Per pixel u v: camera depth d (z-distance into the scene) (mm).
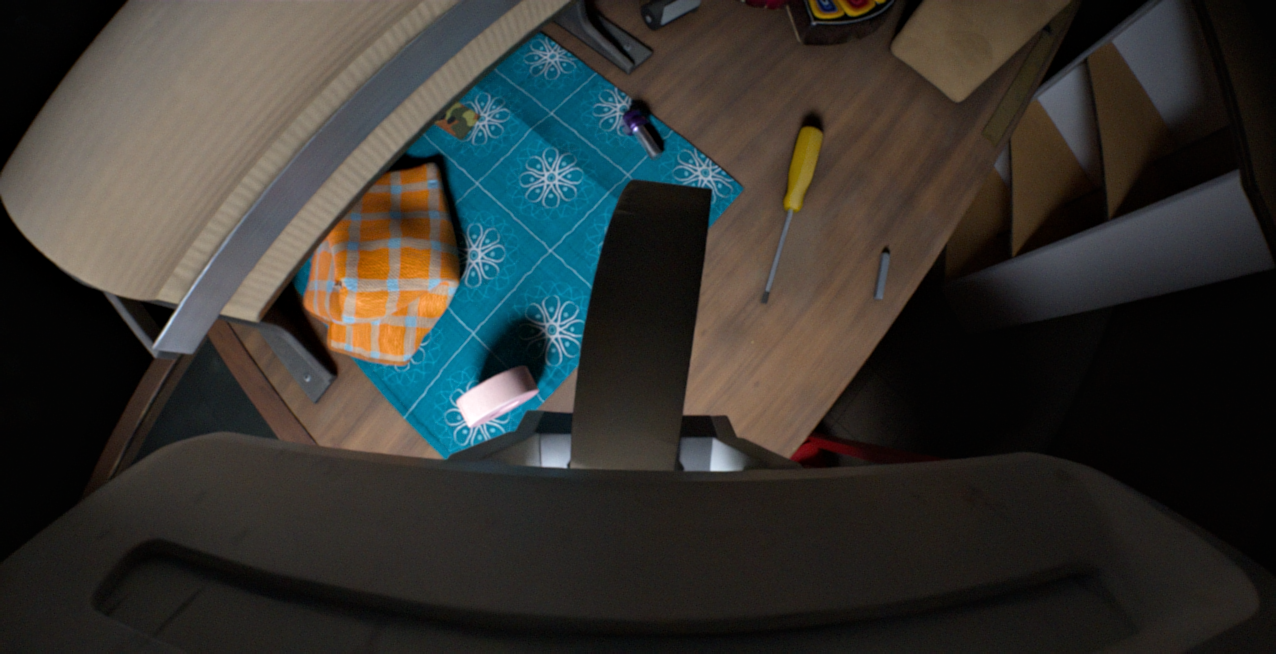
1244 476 636
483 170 473
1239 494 626
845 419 1381
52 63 856
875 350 1416
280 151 246
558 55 496
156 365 421
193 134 184
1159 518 53
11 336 855
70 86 138
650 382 102
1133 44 827
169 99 166
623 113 490
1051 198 1155
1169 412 955
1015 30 381
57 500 885
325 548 55
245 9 172
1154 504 57
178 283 230
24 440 828
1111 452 1089
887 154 503
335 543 56
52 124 135
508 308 454
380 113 273
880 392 1398
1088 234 844
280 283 322
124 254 181
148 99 159
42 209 138
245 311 303
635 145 484
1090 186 1175
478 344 448
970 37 429
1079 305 953
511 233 465
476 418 376
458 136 476
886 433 1381
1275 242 438
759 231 480
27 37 743
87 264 164
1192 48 685
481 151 474
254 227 243
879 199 494
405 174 442
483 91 482
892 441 1379
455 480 76
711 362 459
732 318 466
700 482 80
